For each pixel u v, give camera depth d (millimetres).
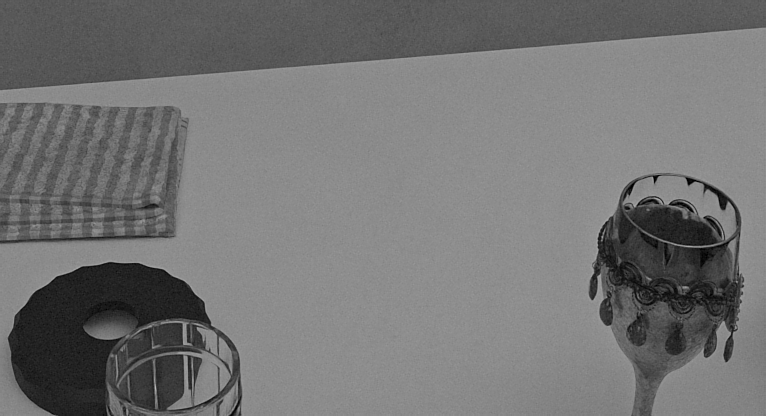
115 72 1372
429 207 1107
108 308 944
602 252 789
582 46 1359
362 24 1423
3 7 1305
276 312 983
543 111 1248
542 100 1264
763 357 977
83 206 1049
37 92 1216
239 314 978
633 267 763
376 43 1439
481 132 1210
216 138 1172
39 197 1047
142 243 1041
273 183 1121
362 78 1277
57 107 1157
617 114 1252
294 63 1424
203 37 1379
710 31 1553
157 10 1351
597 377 947
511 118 1233
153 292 954
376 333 971
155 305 942
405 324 981
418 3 1429
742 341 991
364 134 1194
